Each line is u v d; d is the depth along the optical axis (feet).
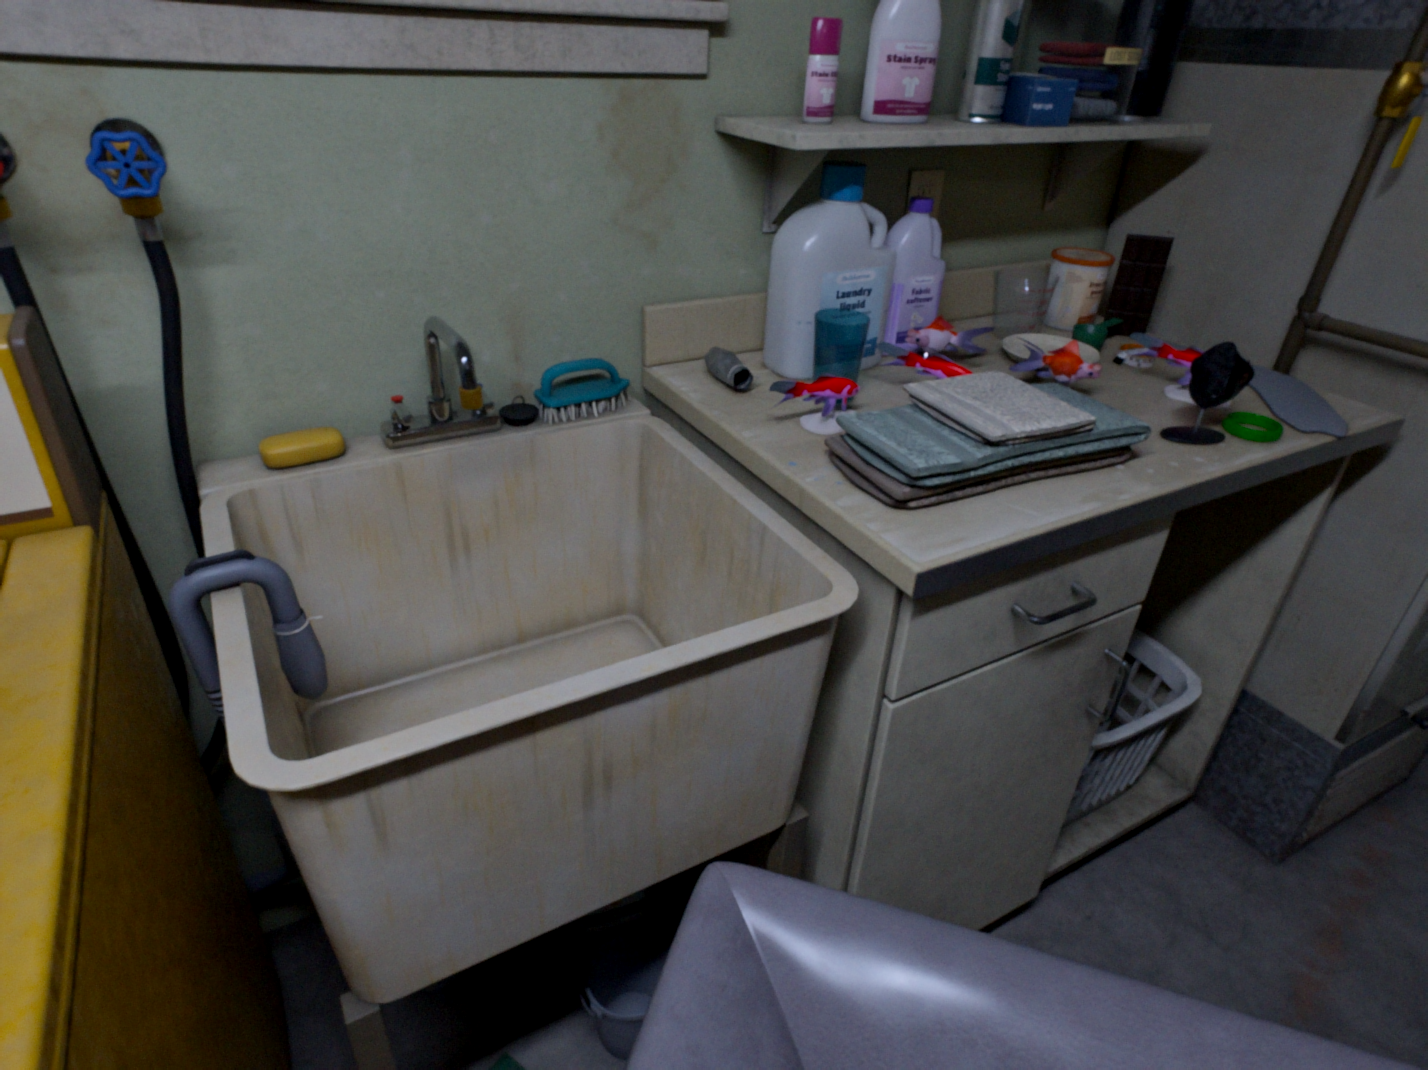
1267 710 5.236
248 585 3.044
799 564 3.062
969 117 4.052
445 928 2.658
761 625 2.673
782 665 2.830
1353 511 4.586
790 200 4.240
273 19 2.888
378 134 3.225
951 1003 2.156
